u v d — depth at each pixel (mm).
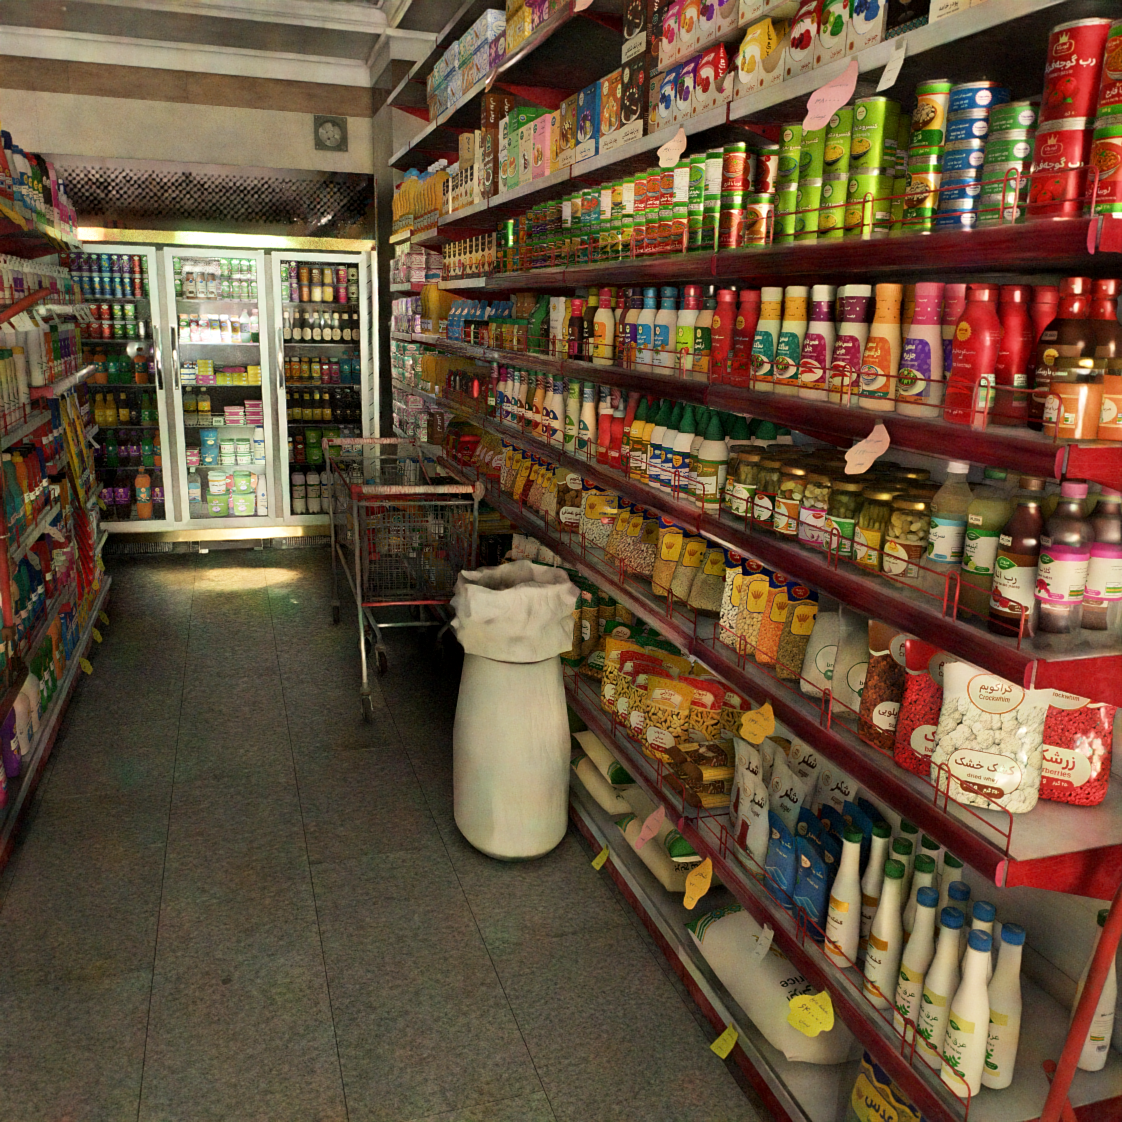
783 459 2044
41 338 4082
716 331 2190
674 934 2559
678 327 2365
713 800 2454
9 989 2456
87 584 4315
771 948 2248
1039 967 1839
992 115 1374
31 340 3982
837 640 1949
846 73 1635
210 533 6710
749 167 2088
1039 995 1812
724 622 2237
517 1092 2172
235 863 3033
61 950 2608
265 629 5223
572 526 3366
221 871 2989
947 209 1469
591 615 3404
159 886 2905
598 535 3161
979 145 1428
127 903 2819
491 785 2988
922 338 1553
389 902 2854
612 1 2746
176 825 3245
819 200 1816
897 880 1714
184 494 6595
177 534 6647
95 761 3681
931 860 1734
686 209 2326
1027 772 1505
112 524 6504
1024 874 1399
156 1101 2124
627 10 2549
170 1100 2128
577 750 3587
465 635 2965
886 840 1846
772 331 1994
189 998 2441
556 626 2949
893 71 1513
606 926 2767
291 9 6071
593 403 3046
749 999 2170
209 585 6011
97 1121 2068
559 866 3061
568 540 3271
